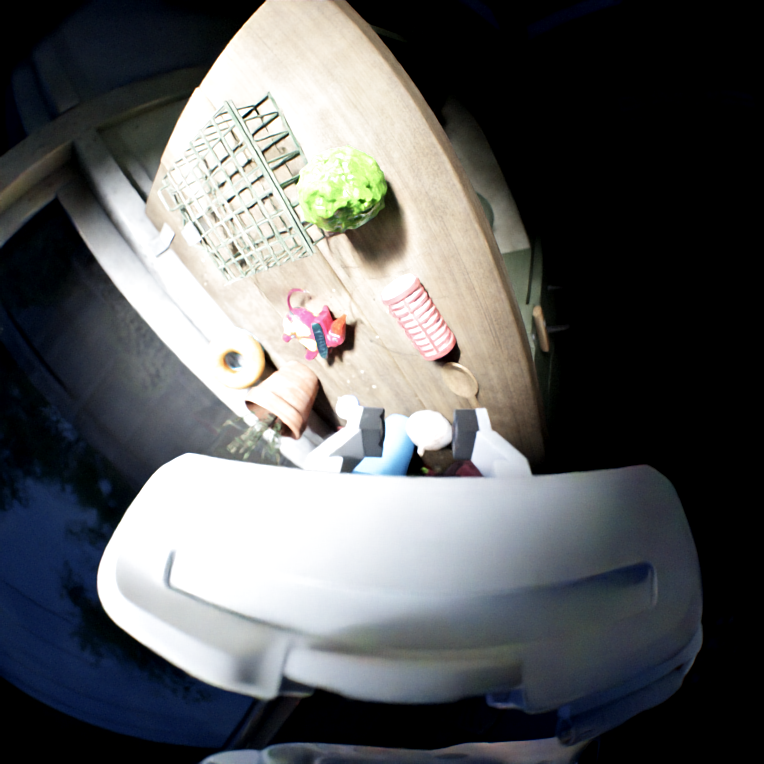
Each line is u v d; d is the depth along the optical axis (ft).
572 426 3.047
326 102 0.456
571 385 3.240
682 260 1.788
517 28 0.715
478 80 1.507
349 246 0.771
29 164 0.413
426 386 1.112
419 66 0.957
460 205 0.552
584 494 0.245
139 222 1.016
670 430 3.316
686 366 2.513
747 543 1.850
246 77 0.425
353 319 1.005
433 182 0.536
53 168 0.608
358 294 0.902
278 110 0.490
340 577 0.211
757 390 1.756
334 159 0.456
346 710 1.930
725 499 3.277
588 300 2.868
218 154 0.651
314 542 0.239
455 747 0.169
